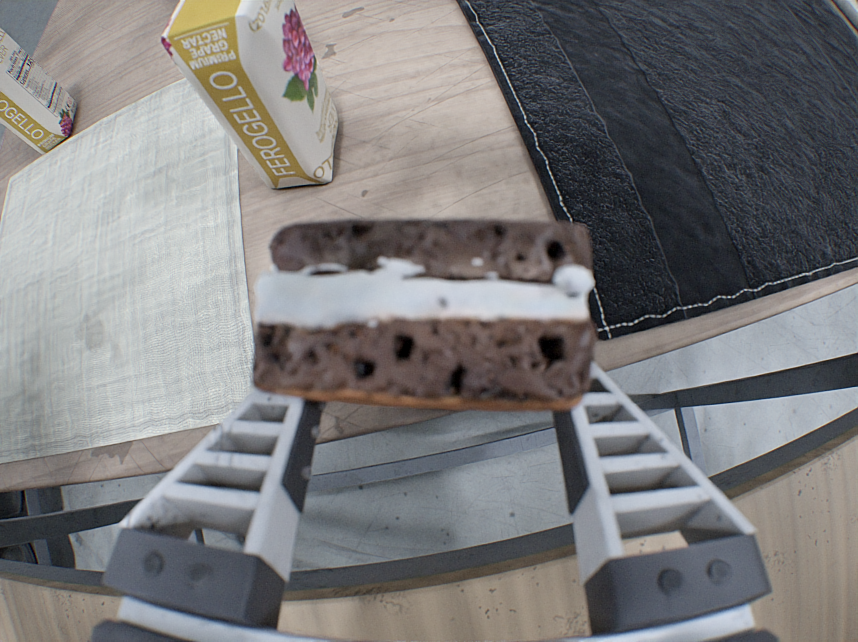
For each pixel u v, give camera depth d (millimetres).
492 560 161
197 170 210
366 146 205
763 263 173
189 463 77
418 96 210
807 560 126
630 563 60
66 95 223
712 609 53
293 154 168
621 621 53
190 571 58
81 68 254
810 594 121
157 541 62
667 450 78
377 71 216
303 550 977
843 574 120
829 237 173
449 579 145
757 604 124
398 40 222
